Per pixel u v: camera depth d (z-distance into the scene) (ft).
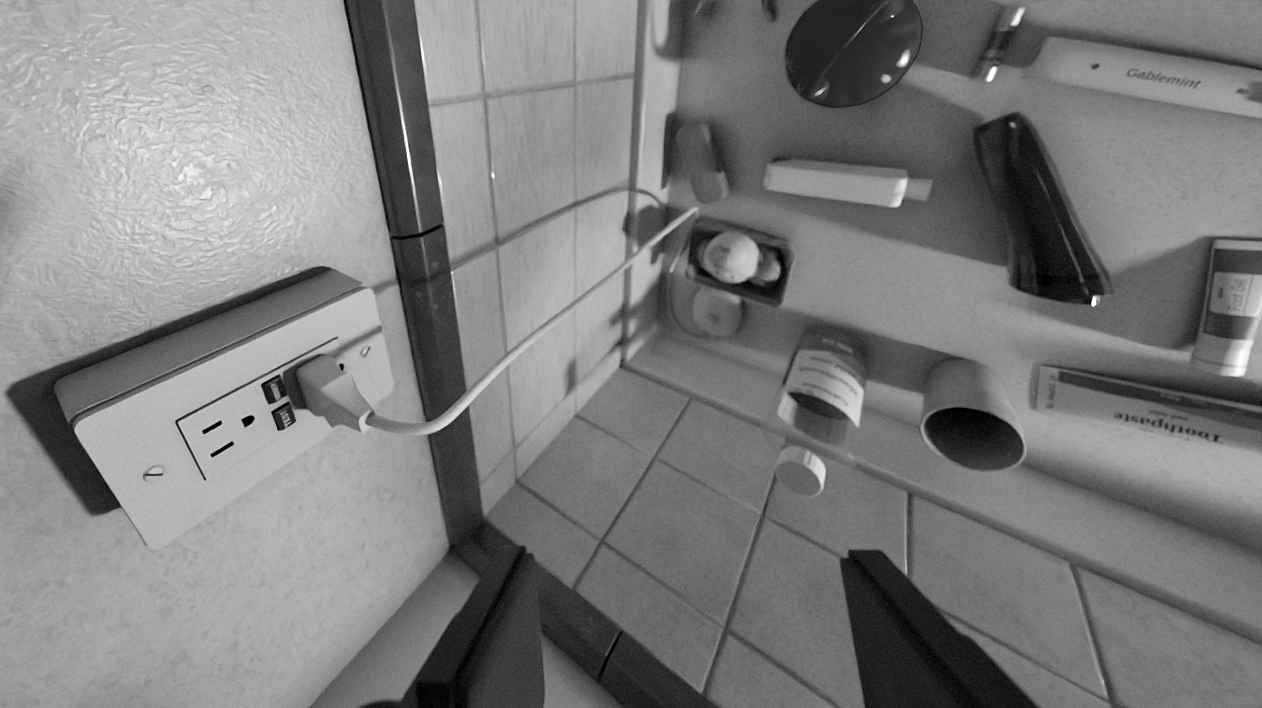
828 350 1.546
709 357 2.008
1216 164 1.039
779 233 1.686
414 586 1.231
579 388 1.730
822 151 1.508
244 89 0.649
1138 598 1.150
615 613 1.149
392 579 1.153
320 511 0.927
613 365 1.955
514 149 1.103
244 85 0.647
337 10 0.726
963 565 1.231
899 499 1.411
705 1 1.475
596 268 1.608
